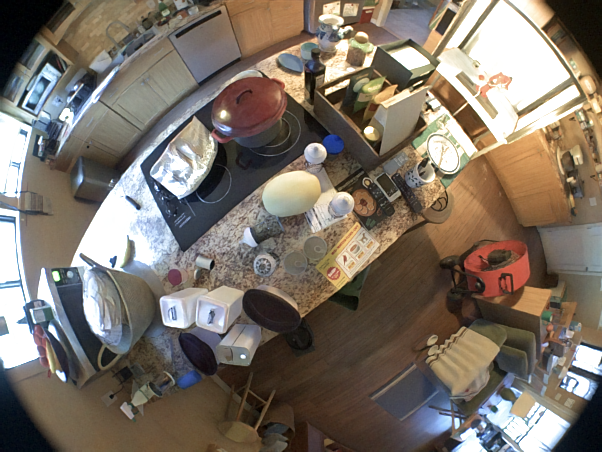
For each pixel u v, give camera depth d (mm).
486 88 716
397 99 515
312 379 1542
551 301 643
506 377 922
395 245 1615
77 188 987
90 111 834
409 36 1799
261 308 559
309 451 1026
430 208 1012
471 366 995
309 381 1541
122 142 1446
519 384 1276
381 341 1564
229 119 534
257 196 708
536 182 1081
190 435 748
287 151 713
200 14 836
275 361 1554
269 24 1372
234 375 1541
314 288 689
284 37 1720
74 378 296
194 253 696
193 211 700
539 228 1573
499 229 1624
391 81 657
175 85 1420
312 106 731
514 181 1391
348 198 570
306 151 587
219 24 1072
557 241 1258
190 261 694
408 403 1502
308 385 1538
